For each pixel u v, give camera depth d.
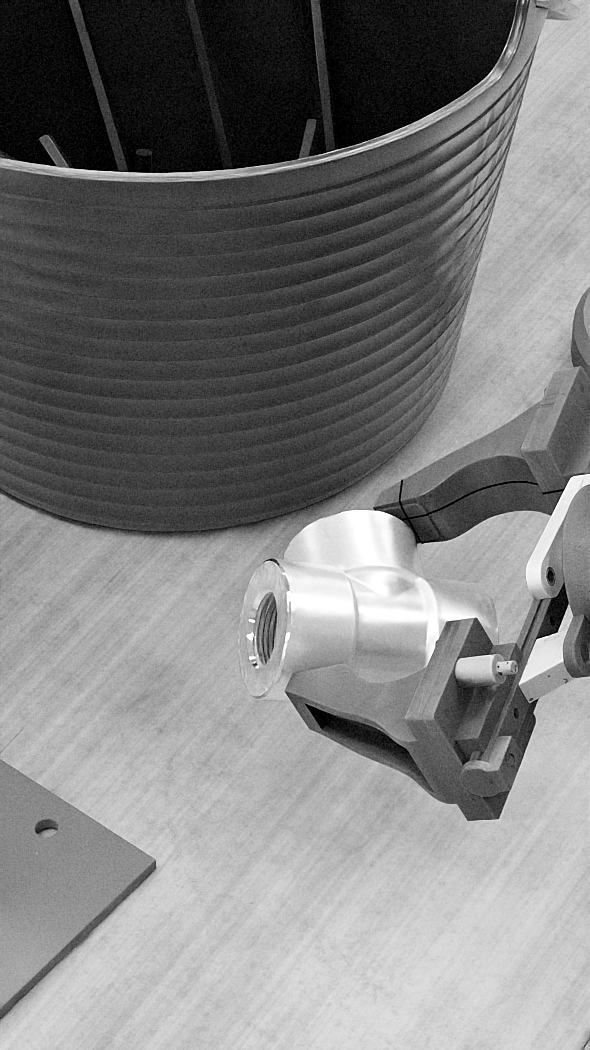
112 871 0.954
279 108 1.231
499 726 0.722
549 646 0.741
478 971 0.925
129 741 1.010
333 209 0.944
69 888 0.948
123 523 1.087
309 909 0.947
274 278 0.964
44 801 0.979
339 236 0.959
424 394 1.104
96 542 1.095
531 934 0.936
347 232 0.960
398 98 1.184
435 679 0.722
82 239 0.939
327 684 0.769
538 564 0.740
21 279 0.968
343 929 0.940
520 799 0.984
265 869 0.961
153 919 0.945
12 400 1.039
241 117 1.240
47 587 1.075
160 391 1.009
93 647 1.049
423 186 0.969
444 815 0.979
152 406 1.017
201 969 0.928
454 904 0.947
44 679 1.036
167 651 1.046
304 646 0.784
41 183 0.916
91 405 1.022
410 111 1.180
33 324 0.989
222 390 1.012
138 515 1.080
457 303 1.079
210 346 0.988
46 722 1.019
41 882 0.950
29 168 0.915
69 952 0.934
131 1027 0.909
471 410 1.154
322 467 1.078
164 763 1.001
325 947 0.934
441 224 1.002
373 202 0.954
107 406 1.021
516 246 1.244
